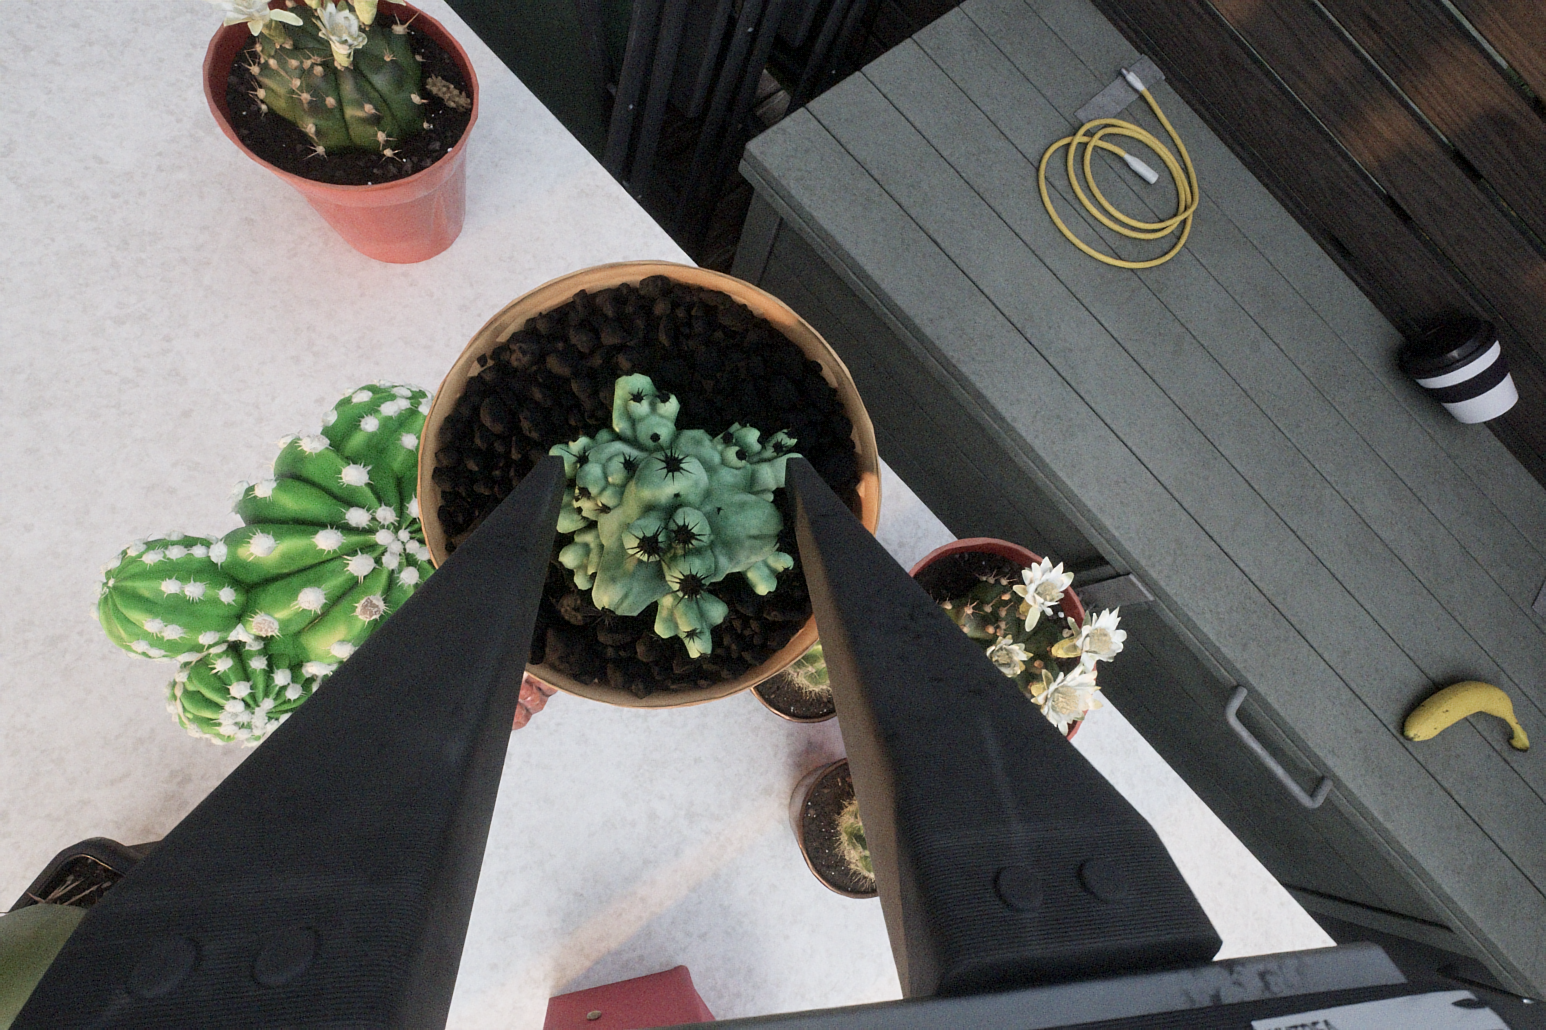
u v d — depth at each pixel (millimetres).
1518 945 785
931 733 85
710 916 393
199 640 211
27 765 333
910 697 90
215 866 63
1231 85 939
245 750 356
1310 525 843
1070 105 898
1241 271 909
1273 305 910
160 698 352
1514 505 942
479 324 434
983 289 799
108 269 389
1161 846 74
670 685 172
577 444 152
